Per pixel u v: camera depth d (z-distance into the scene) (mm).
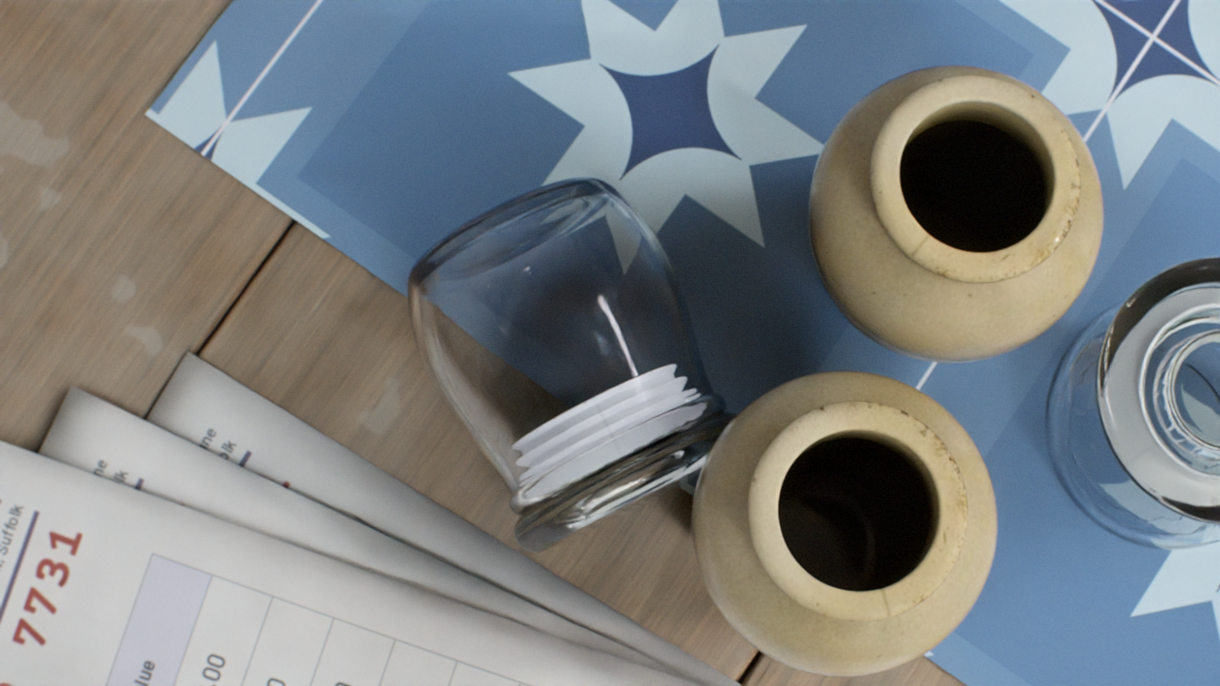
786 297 555
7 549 526
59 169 548
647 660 536
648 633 540
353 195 551
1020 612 547
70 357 541
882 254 467
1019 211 528
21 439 537
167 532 530
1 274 543
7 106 550
